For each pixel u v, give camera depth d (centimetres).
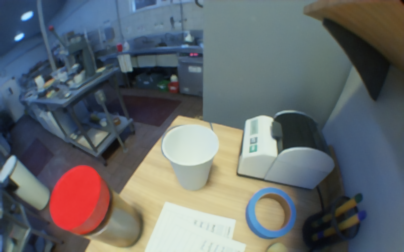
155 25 212.0
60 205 11.4
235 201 27.4
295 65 29.2
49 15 161.4
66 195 12.4
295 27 21.6
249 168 28.0
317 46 22.0
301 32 21.7
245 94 42.7
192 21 191.1
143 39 235.9
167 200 27.9
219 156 35.1
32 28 151.0
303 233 20.7
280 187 28.7
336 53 20.0
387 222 6.1
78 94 88.7
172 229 23.8
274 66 32.4
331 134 31.8
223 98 47.0
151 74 259.5
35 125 242.2
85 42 80.7
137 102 241.6
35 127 234.6
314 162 20.9
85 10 186.6
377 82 10.0
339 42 11.2
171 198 28.2
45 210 104.3
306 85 31.5
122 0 169.9
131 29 227.7
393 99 7.1
